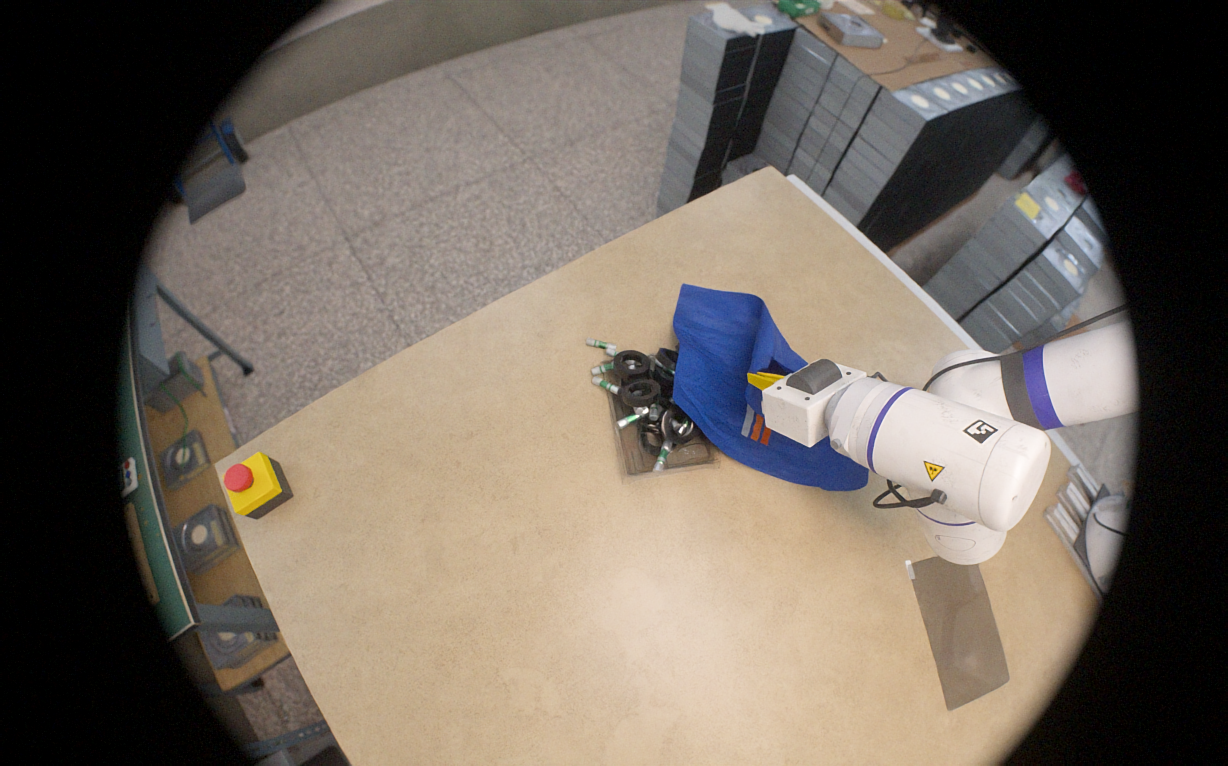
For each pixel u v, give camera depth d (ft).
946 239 7.663
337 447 2.214
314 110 7.604
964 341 2.900
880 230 5.782
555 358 2.534
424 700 1.811
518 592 2.032
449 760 1.726
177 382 4.343
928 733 1.909
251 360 5.479
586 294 2.730
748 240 3.038
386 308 5.969
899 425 1.365
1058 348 1.385
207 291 5.838
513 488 2.220
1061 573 2.284
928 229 7.667
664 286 2.809
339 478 2.153
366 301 5.986
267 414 5.217
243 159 6.773
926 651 2.070
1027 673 2.041
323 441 2.218
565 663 1.932
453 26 7.968
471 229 6.649
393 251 6.366
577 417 2.403
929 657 2.059
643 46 9.289
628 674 1.937
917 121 3.714
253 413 5.202
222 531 3.880
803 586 2.157
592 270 2.808
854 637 2.076
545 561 2.098
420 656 1.881
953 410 1.285
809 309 2.847
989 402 1.575
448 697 1.827
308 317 5.809
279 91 6.841
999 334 4.524
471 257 6.435
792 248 3.051
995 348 4.647
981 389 1.603
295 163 6.995
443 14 7.643
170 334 5.508
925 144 4.096
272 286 5.959
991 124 5.041
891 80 3.813
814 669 2.005
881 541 2.281
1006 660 2.068
